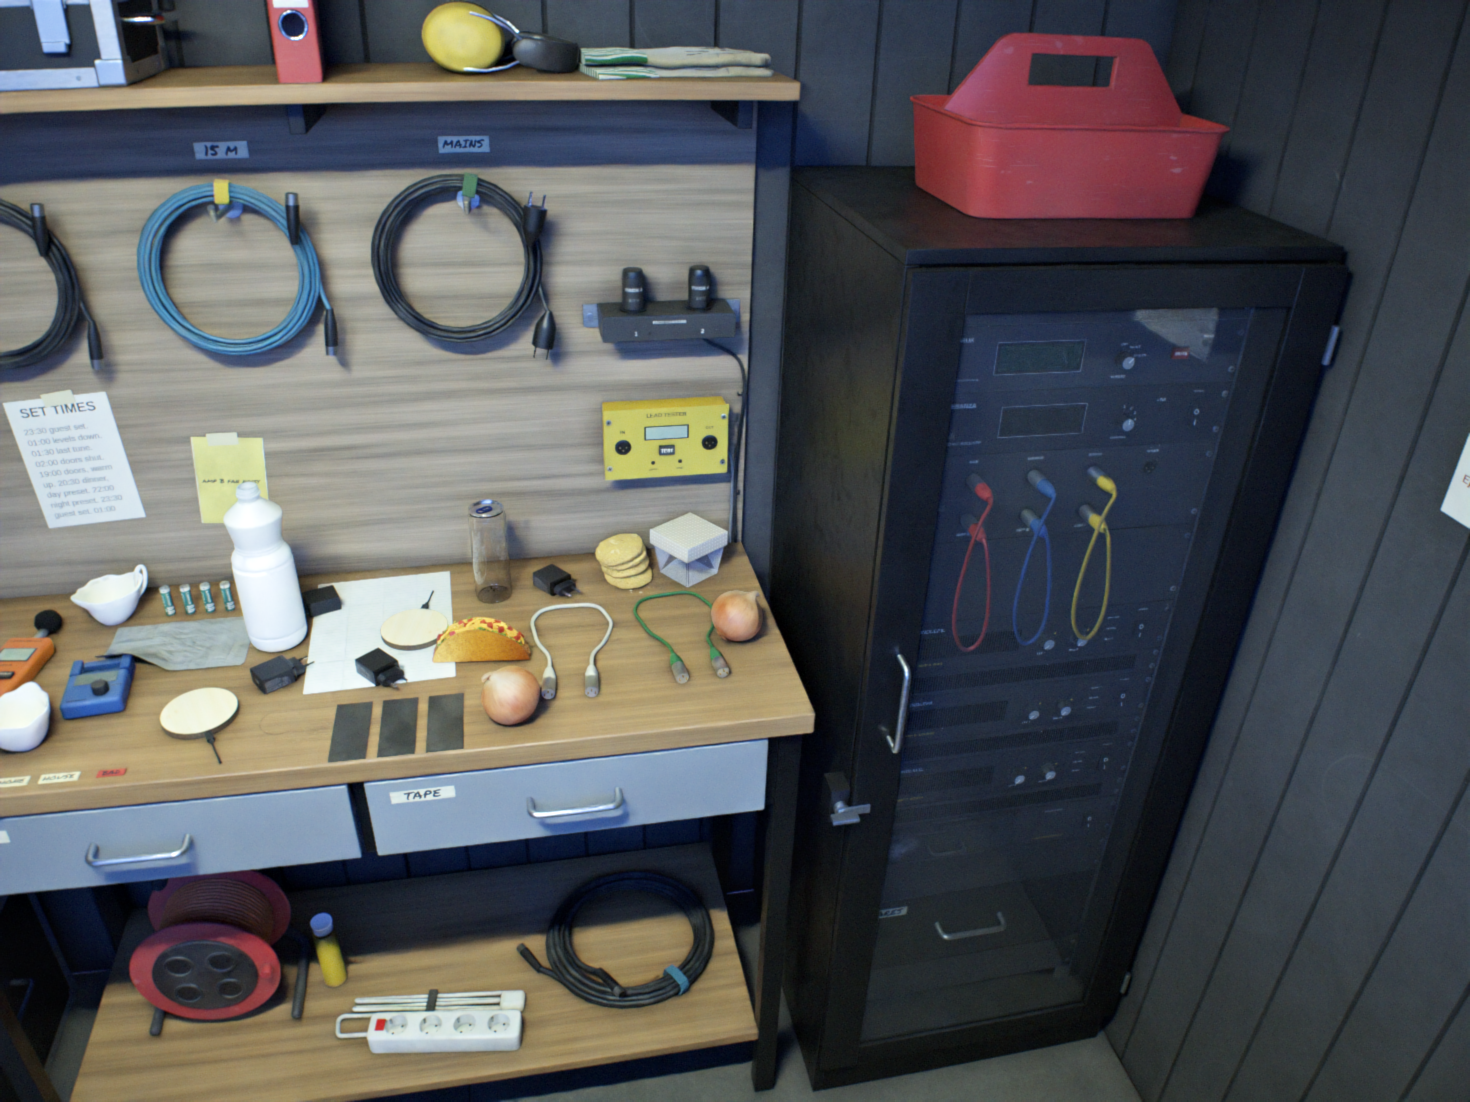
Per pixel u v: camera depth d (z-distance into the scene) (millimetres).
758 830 2255
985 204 1312
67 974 2022
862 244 1319
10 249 1415
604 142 1515
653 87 1280
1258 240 1292
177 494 1638
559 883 2131
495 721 1445
